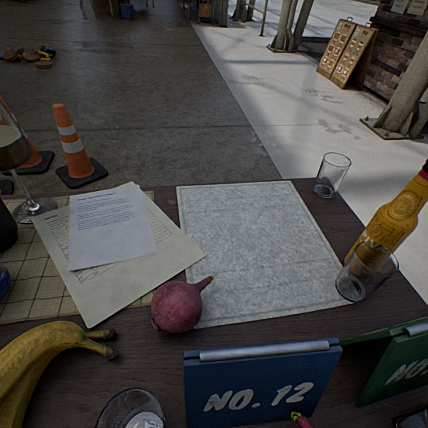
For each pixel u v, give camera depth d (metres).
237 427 0.303
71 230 0.494
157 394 0.321
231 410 0.280
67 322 0.328
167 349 0.358
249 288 0.431
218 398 0.263
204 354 0.228
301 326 0.392
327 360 0.248
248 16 6.855
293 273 0.457
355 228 0.549
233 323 0.388
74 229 0.497
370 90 3.416
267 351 0.234
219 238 0.504
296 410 0.298
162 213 0.544
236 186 0.623
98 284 0.418
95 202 0.553
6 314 0.377
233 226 0.529
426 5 2.591
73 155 1.609
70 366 0.337
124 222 0.518
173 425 0.301
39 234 0.478
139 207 0.550
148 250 0.472
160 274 0.439
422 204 0.346
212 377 0.241
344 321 0.402
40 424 0.295
